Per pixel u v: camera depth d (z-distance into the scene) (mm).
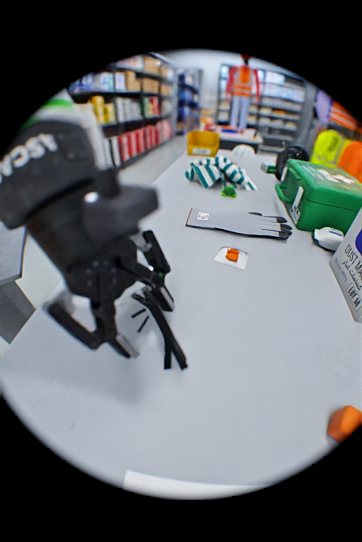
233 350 242
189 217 465
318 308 296
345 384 211
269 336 258
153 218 474
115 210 103
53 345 231
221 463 158
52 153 117
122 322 263
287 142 5613
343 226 438
